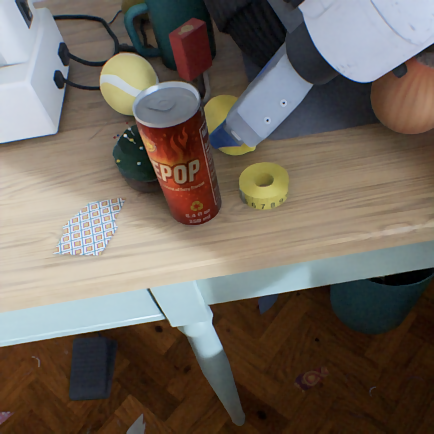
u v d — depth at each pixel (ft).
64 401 3.594
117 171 1.502
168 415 3.436
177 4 1.569
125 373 3.676
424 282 2.878
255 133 1.039
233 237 1.283
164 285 1.409
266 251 1.244
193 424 3.376
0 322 1.506
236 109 1.019
